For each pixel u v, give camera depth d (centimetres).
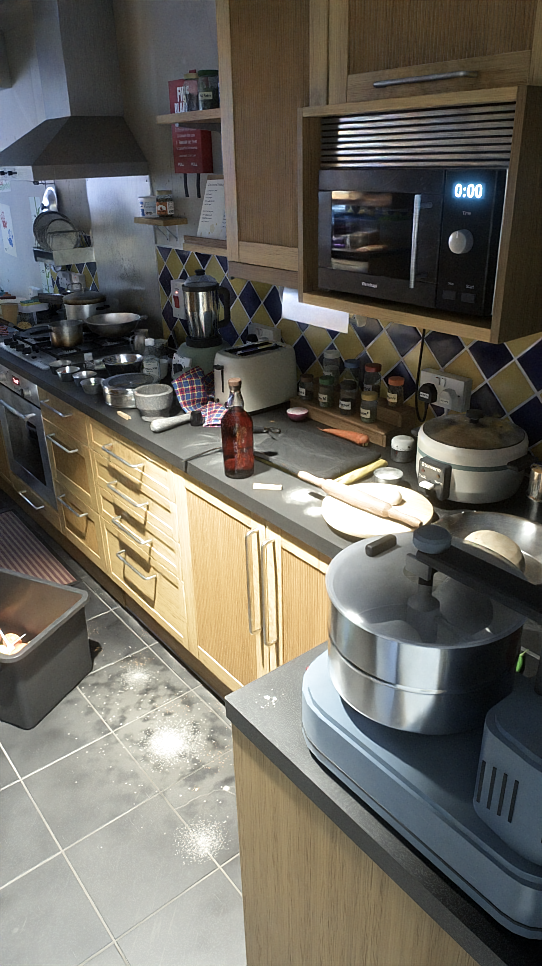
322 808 93.4
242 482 179.1
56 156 257.8
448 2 125.0
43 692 227.4
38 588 248.9
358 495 154.4
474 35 123.0
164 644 263.9
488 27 120.7
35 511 350.8
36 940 164.6
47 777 208.4
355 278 152.2
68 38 260.2
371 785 86.3
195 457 193.4
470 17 122.6
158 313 304.3
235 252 195.6
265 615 177.3
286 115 165.3
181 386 224.8
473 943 75.1
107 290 337.4
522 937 74.0
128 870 180.3
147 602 251.0
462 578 79.4
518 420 175.5
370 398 198.5
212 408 223.9
